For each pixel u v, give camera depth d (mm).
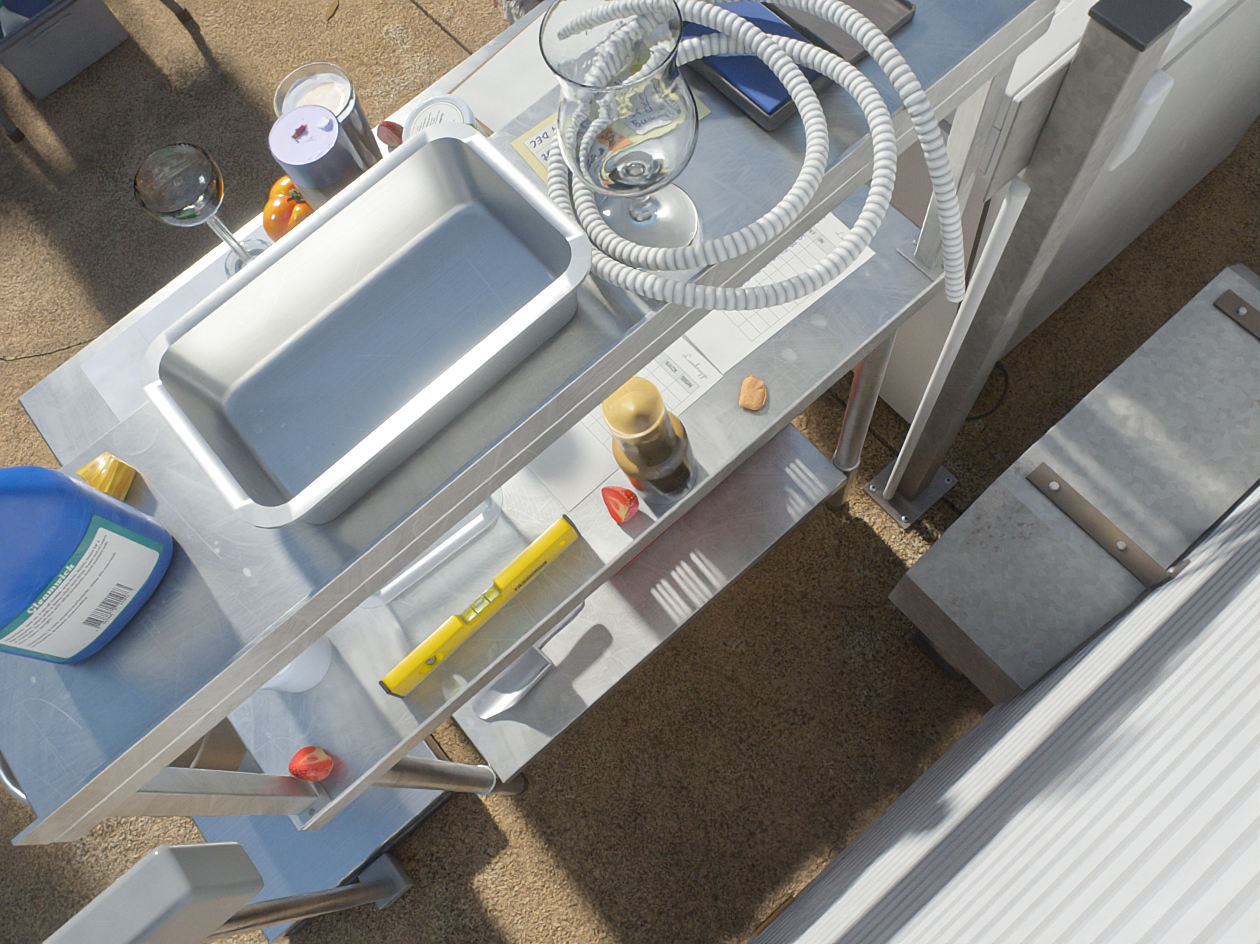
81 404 1065
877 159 611
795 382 977
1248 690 501
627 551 943
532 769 1710
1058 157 868
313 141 901
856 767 1650
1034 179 913
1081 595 1138
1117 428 1172
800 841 1621
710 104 687
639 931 1604
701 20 661
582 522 954
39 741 589
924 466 1614
